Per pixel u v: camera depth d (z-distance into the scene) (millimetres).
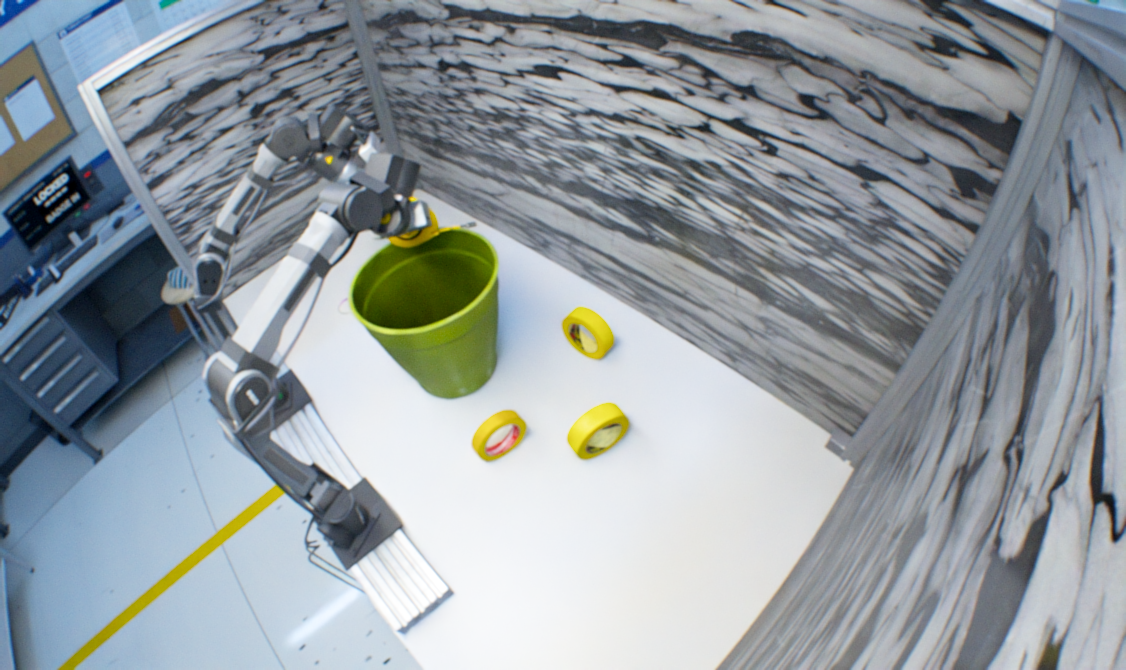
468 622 731
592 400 1001
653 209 903
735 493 826
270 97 1181
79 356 1656
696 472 866
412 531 852
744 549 754
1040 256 252
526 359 1093
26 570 1426
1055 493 115
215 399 533
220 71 1025
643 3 614
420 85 1230
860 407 768
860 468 731
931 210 480
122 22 1465
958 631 131
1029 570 106
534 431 969
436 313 1109
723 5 527
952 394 380
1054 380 161
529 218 1258
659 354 1059
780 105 571
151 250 2277
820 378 815
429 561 810
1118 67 78
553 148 1008
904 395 631
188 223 1196
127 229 1653
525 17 802
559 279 1256
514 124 1051
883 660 179
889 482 451
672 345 1071
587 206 1049
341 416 1046
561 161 1016
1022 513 136
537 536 824
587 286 1227
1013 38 266
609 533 812
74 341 1631
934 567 200
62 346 1585
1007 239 381
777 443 877
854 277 642
